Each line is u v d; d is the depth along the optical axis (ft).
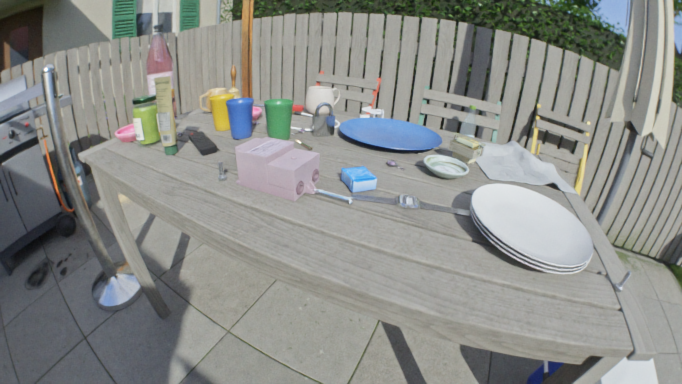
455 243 1.140
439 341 3.117
